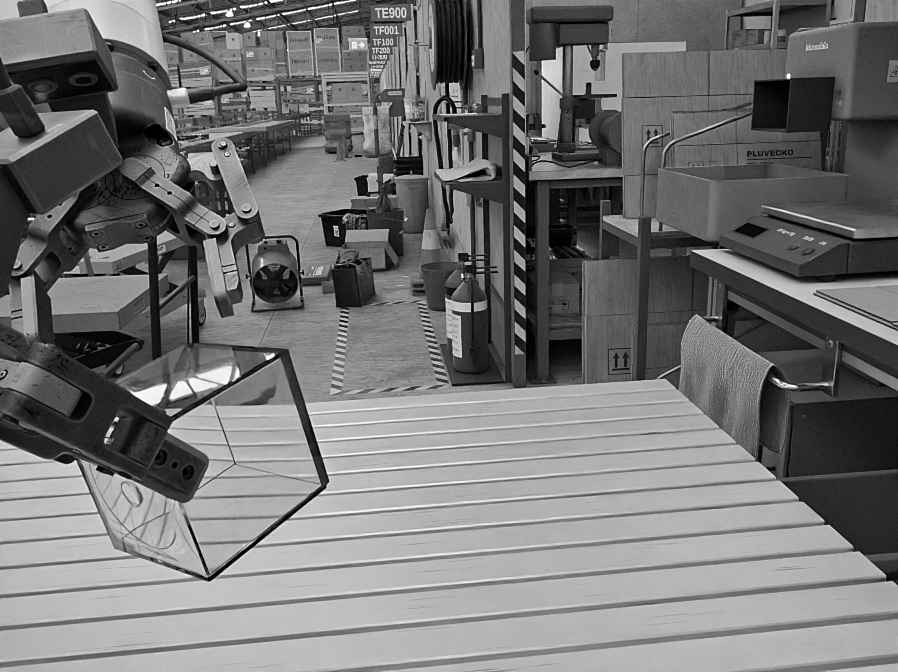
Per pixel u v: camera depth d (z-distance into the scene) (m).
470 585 0.765
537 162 3.339
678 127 2.010
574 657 0.656
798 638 0.670
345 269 4.830
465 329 3.532
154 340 2.360
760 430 1.234
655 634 0.681
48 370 0.254
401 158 9.025
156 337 2.359
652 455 1.017
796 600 0.720
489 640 0.679
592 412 1.161
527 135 5.994
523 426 1.123
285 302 5.041
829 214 1.339
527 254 4.542
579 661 0.651
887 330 0.976
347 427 1.134
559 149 3.717
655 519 0.864
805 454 1.706
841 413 1.688
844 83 1.554
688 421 1.119
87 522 0.895
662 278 2.284
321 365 3.807
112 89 0.402
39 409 0.253
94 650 0.682
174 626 0.710
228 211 7.087
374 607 0.729
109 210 0.429
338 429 1.128
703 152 2.018
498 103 3.409
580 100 3.657
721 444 1.049
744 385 1.194
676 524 0.853
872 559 1.289
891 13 2.051
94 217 0.427
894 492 1.582
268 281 4.837
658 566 0.783
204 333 4.406
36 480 1.000
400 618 0.712
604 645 0.676
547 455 1.026
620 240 6.826
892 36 1.522
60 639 0.698
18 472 1.024
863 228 1.200
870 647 0.657
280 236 4.795
